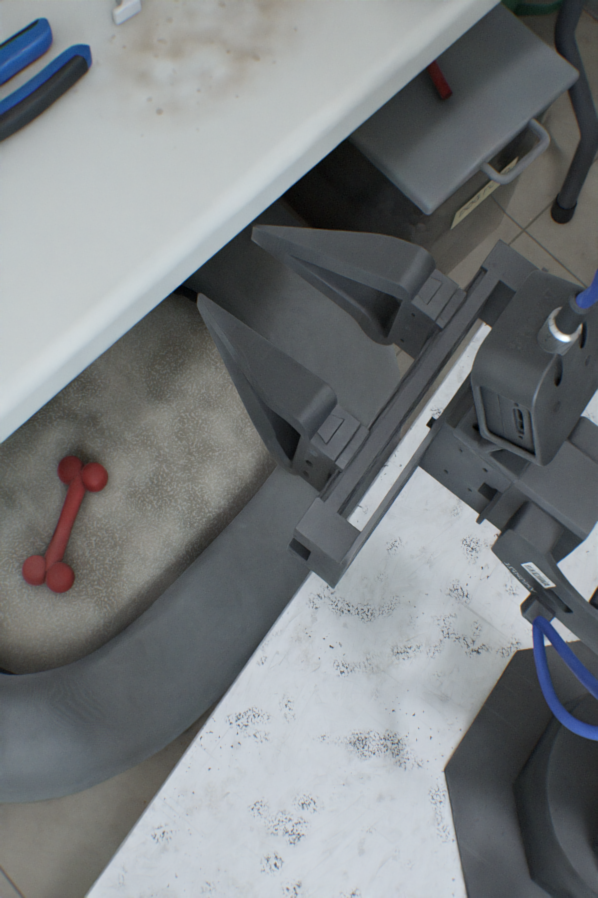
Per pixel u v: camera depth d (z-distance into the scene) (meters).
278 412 0.465
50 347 0.681
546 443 0.401
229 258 1.399
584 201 1.612
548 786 0.654
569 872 0.647
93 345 0.701
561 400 0.397
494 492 0.476
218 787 0.727
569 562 0.787
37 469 1.376
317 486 0.492
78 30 0.761
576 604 0.461
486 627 0.769
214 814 0.721
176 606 1.302
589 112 1.425
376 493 0.799
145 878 0.707
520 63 1.343
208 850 0.714
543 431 0.394
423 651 0.762
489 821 0.717
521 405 0.383
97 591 1.322
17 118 0.719
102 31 0.762
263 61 0.758
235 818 0.721
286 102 0.747
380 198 1.416
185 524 1.361
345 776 0.732
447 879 0.713
